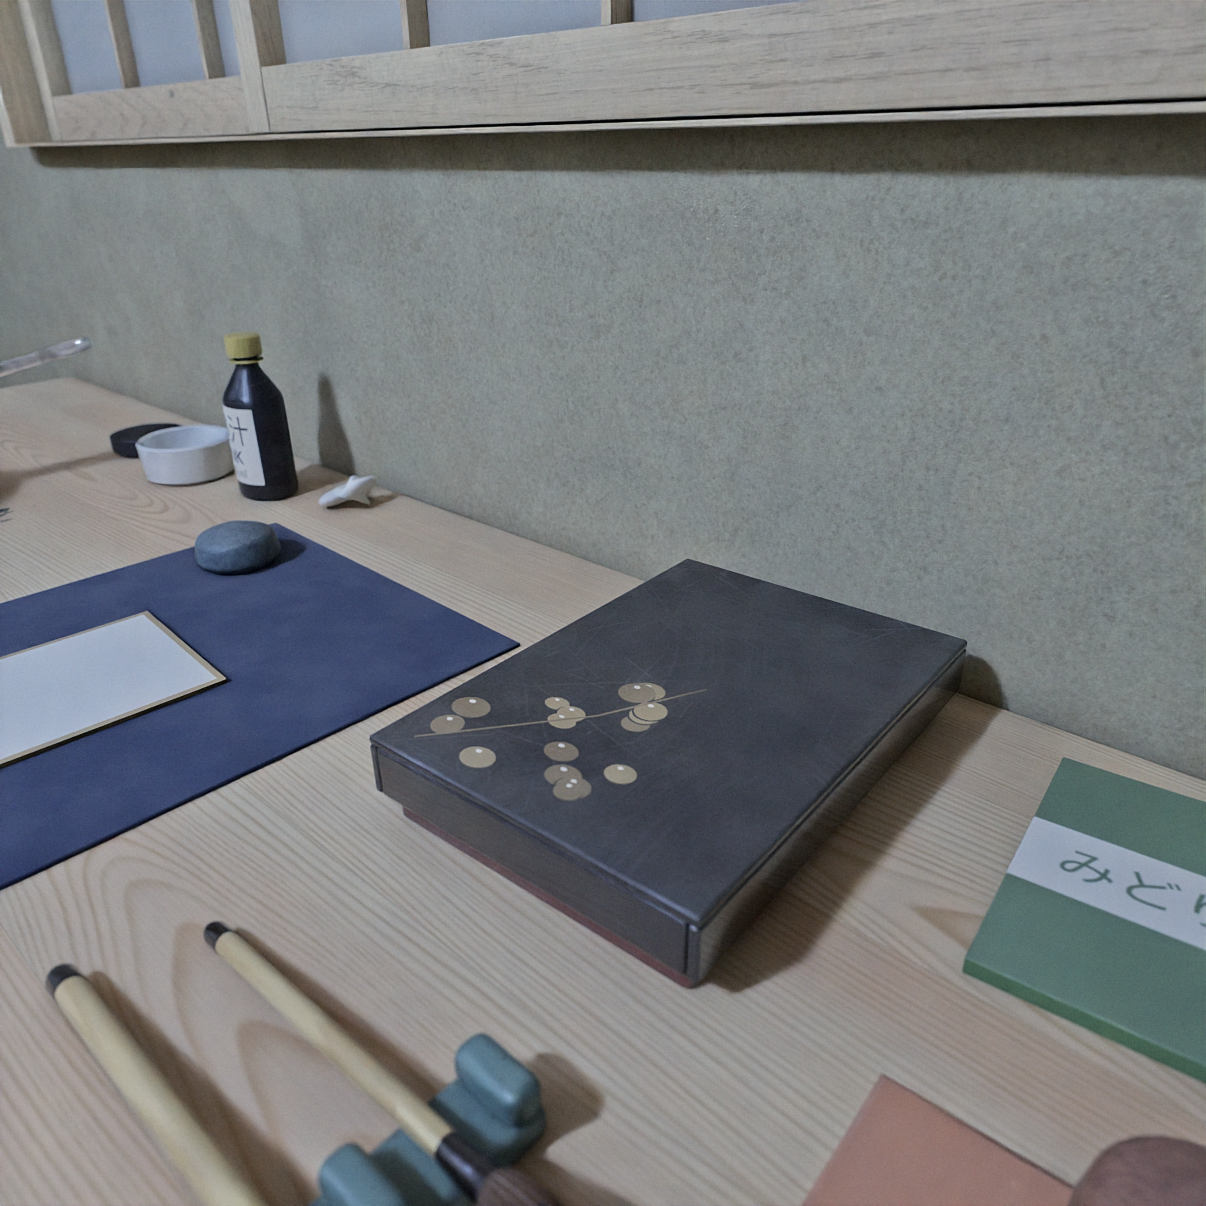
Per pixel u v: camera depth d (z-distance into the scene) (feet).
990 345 1.447
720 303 1.753
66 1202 0.886
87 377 4.064
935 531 1.614
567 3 1.765
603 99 1.691
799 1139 0.931
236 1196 0.817
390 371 2.536
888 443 1.618
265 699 1.676
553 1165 0.911
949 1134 0.932
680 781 1.216
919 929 1.176
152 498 2.680
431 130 1.956
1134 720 1.491
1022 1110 0.955
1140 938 1.123
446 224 2.189
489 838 1.211
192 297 3.163
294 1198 0.886
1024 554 1.521
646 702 1.389
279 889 1.257
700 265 1.754
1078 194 1.298
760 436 1.793
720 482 1.896
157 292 3.328
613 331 1.953
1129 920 1.149
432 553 2.286
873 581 1.731
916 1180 0.892
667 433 1.947
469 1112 0.920
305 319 2.735
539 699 1.401
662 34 1.568
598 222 1.883
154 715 1.634
